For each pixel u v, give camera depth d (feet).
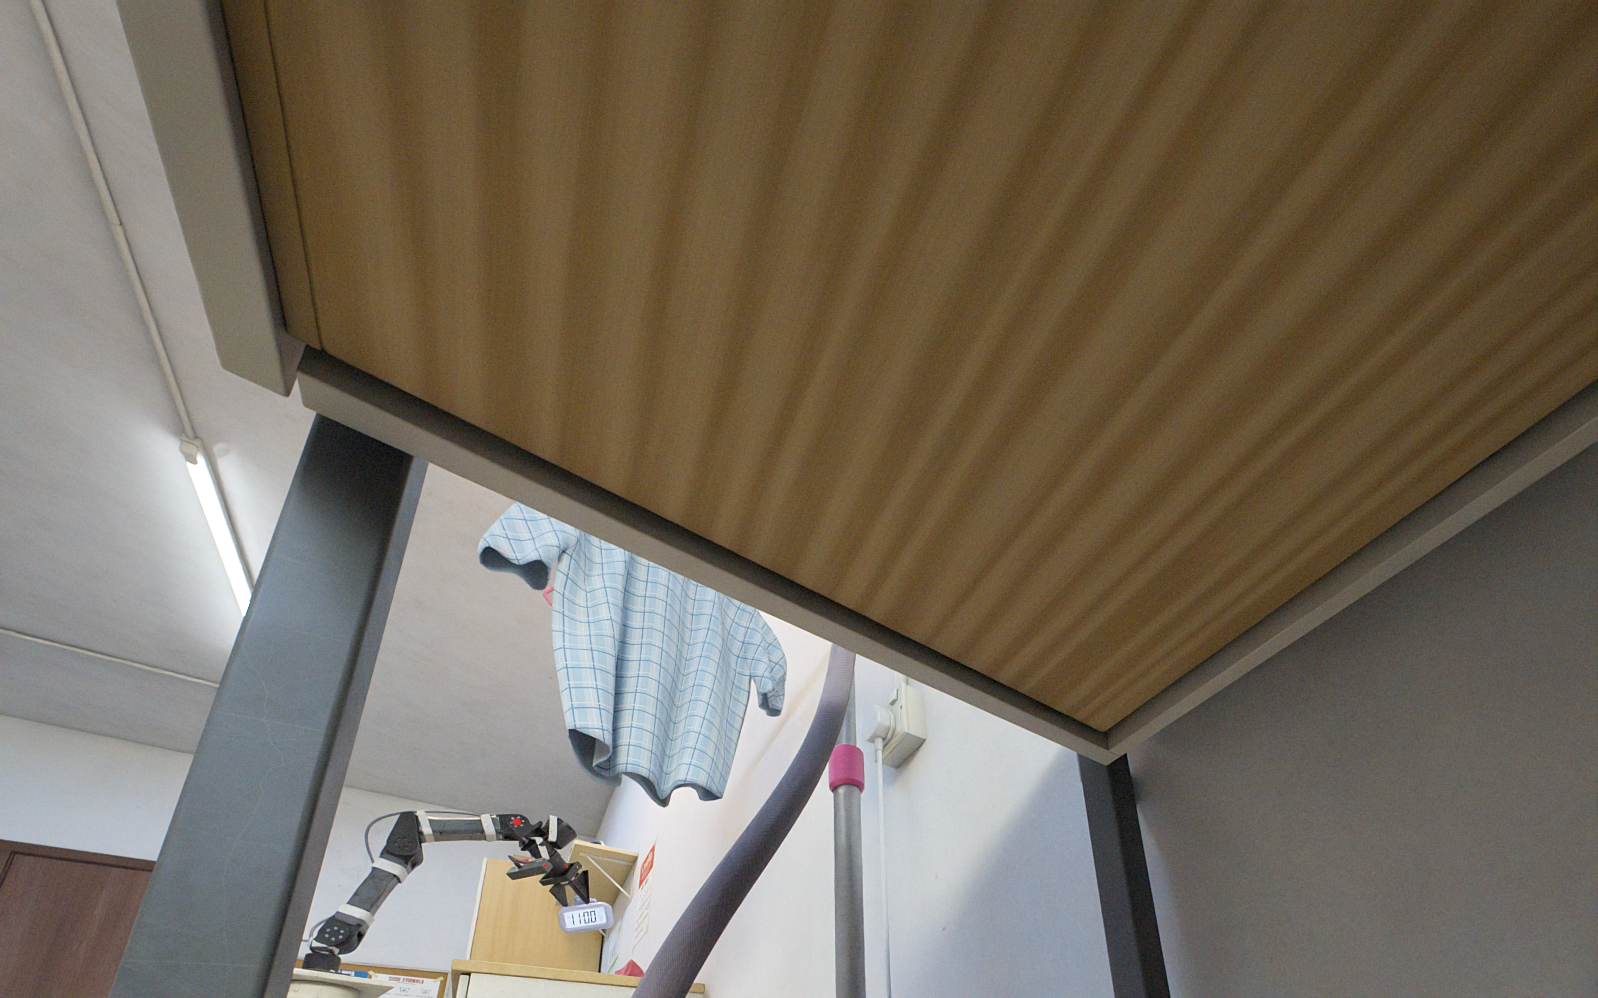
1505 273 0.745
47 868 9.908
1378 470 0.957
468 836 5.546
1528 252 0.728
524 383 0.785
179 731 10.689
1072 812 2.103
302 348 0.772
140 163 4.891
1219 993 1.593
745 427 0.847
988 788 2.503
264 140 0.593
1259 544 1.063
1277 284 0.741
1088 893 1.998
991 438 0.879
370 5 0.530
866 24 0.554
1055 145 0.628
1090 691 1.376
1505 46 0.588
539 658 9.709
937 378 0.808
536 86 0.574
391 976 11.929
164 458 6.812
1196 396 0.846
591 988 4.823
